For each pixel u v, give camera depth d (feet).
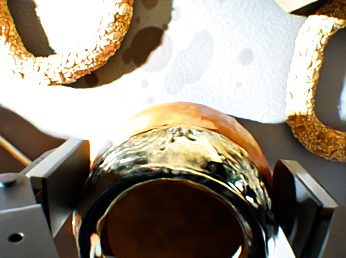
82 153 0.331
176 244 0.484
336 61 0.566
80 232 0.287
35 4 0.592
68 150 0.304
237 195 0.259
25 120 0.670
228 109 0.616
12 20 0.585
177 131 0.307
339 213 0.217
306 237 0.250
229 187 0.259
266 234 0.269
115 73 0.618
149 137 0.293
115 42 0.562
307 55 0.522
